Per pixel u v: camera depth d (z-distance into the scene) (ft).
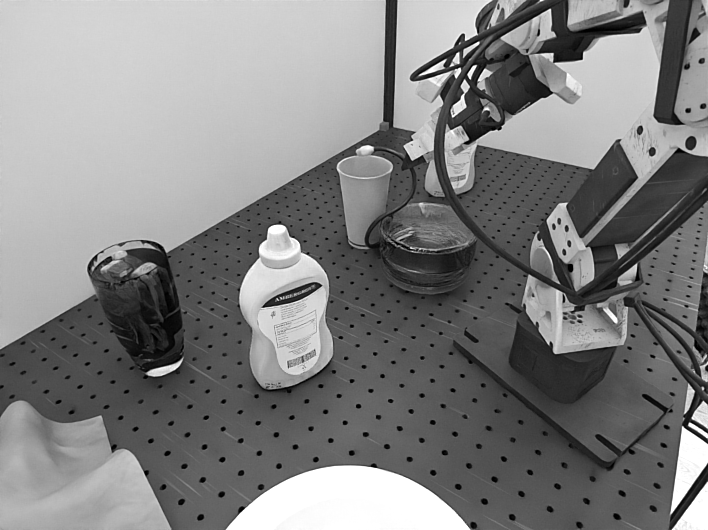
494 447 1.582
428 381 1.812
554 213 1.487
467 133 1.968
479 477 1.497
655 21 1.023
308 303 1.644
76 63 1.879
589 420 1.622
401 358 1.910
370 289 2.270
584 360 1.558
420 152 1.891
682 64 0.950
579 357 1.569
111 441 1.618
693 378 1.203
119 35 1.984
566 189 3.080
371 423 1.664
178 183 2.468
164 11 2.114
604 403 1.678
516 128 3.479
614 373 1.788
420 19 3.482
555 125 3.318
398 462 1.543
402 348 1.958
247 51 2.573
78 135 1.972
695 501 4.012
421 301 2.193
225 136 2.632
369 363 1.890
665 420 1.657
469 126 1.941
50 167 1.920
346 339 2.000
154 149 2.289
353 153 3.601
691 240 2.577
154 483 1.495
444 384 1.800
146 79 2.144
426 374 1.841
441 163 1.214
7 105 1.729
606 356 1.650
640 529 1.362
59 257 2.066
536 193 3.040
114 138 2.106
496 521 1.387
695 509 3.958
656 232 1.066
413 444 1.595
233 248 2.571
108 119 2.056
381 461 1.546
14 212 1.861
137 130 2.185
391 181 3.206
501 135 3.566
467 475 1.503
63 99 1.881
